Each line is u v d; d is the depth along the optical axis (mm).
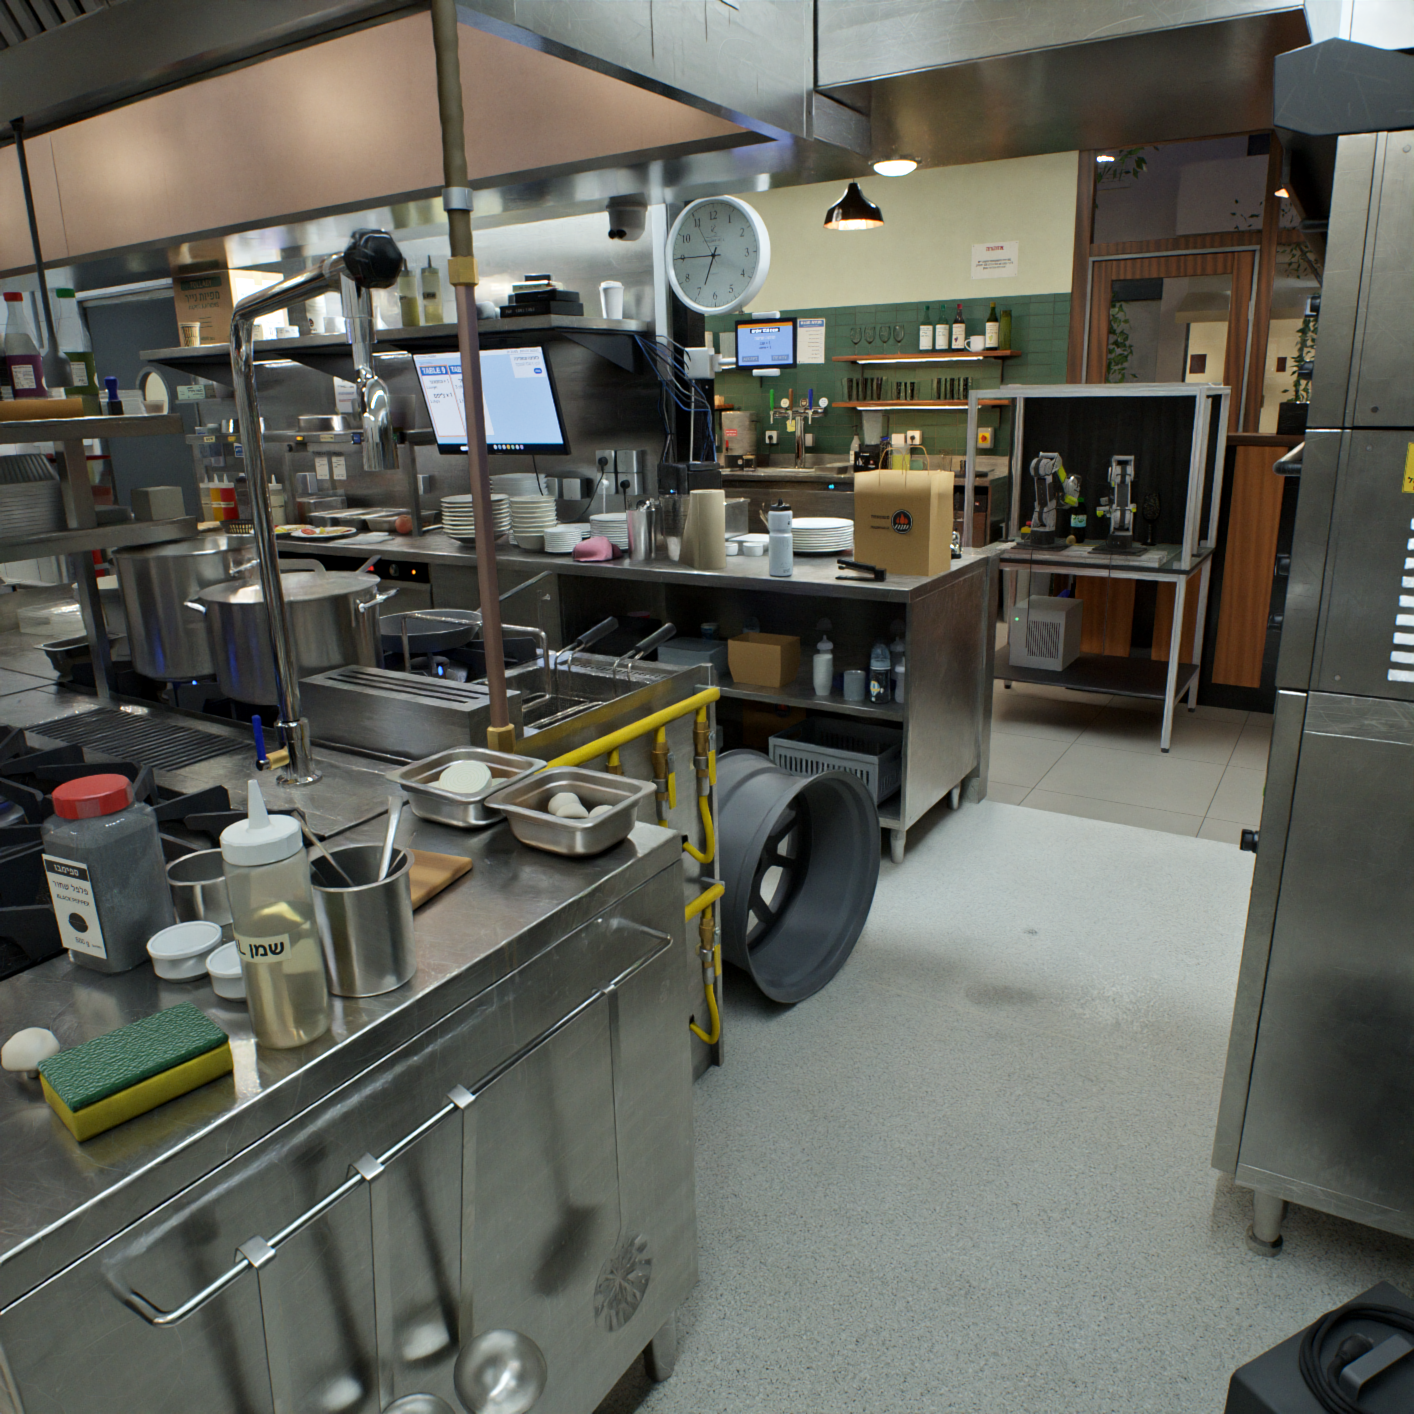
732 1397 1579
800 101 2108
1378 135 1305
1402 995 1552
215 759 1722
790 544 3243
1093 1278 1772
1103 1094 2241
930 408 7126
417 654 2543
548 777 1435
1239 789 3893
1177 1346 1635
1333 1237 1834
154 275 4759
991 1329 1682
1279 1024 1660
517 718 1693
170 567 1977
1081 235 6356
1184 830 3553
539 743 1727
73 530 2024
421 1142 1050
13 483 1965
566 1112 1256
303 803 1523
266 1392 919
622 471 4214
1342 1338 1296
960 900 3117
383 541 4338
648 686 1972
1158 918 2974
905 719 3143
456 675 2350
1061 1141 2105
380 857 1080
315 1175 938
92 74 1578
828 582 3147
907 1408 1552
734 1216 1938
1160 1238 1851
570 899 1215
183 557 1978
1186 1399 1546
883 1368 1619
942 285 6873
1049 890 3161
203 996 1029
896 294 7047
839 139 2268
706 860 2119
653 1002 1392
